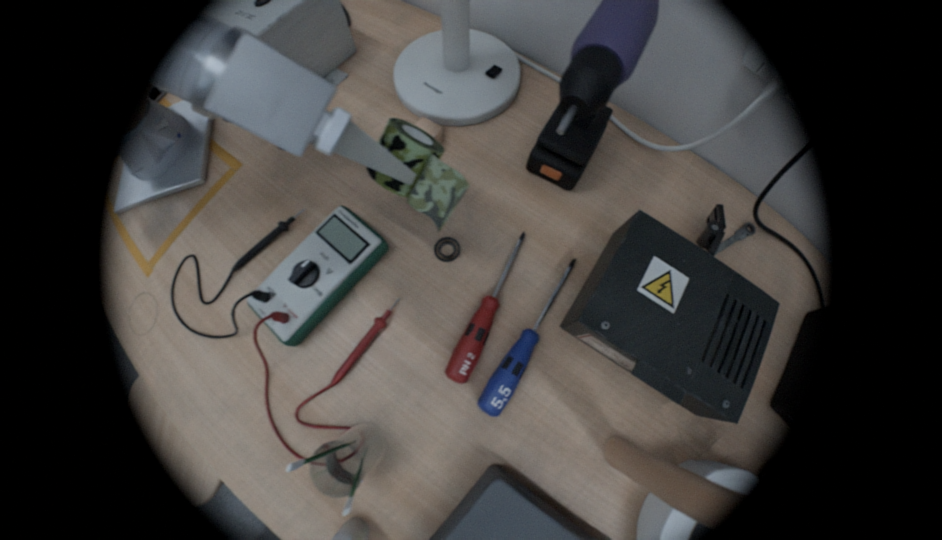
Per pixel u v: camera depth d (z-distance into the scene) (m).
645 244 0.335
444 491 0.329
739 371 0.296
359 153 0.232
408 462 0.338
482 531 0.276
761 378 0.359
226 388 0.358
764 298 0.317
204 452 0.334
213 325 0.380
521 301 0.390
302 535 0.311
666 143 0.460
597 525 0.316
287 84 0.188
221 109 0.176
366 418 0.351
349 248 0.371
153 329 0.377
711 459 0.333
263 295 0.342
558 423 0.350
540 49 0.486
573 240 0.414
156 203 0.432
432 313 0.386
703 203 0.431
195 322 0.381
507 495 0.286
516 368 0.343
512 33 0.491
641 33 0.242
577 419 0.351
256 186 0.438
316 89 0.198
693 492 0.191
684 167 0.448
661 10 0.329
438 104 0.451
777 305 0.315
